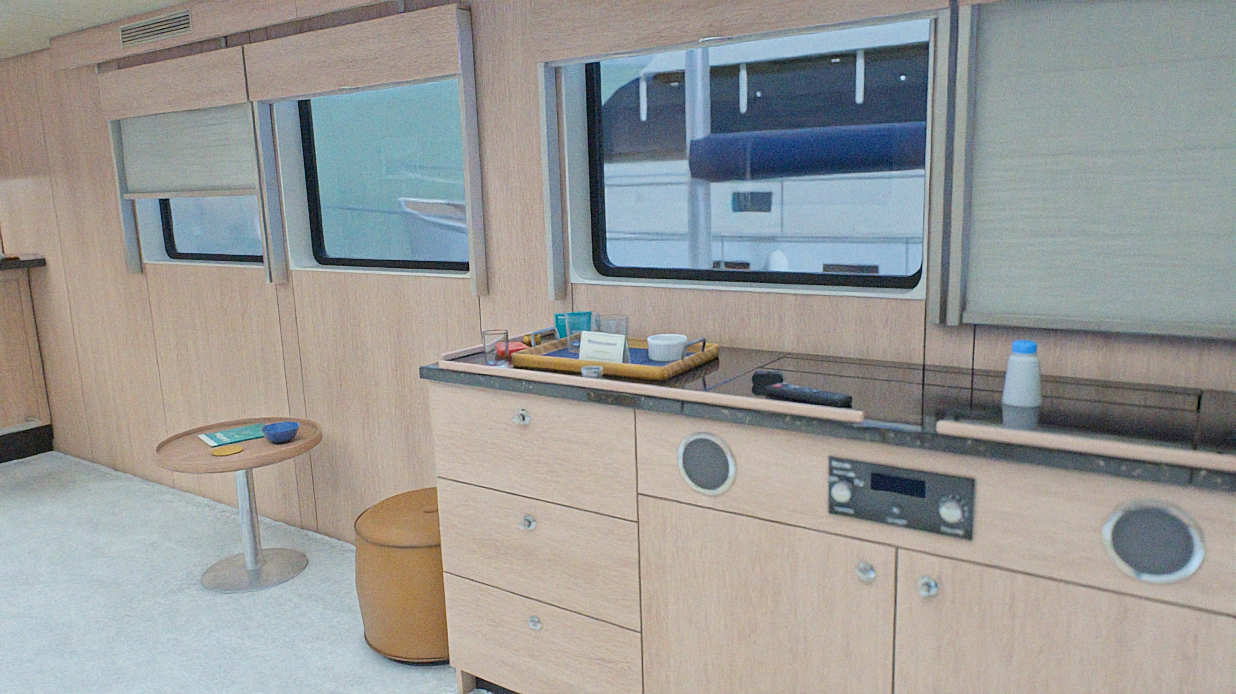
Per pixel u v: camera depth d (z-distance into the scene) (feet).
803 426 4.932
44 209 13.399
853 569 4.974
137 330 12.422
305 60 9.061
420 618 7.507
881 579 4.888
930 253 6.032
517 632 6.642
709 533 5.490
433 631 7.555
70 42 11.395
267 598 9.127
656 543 5.742
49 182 13.156
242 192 10.223
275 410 10.825
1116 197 5.297
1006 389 5.047
